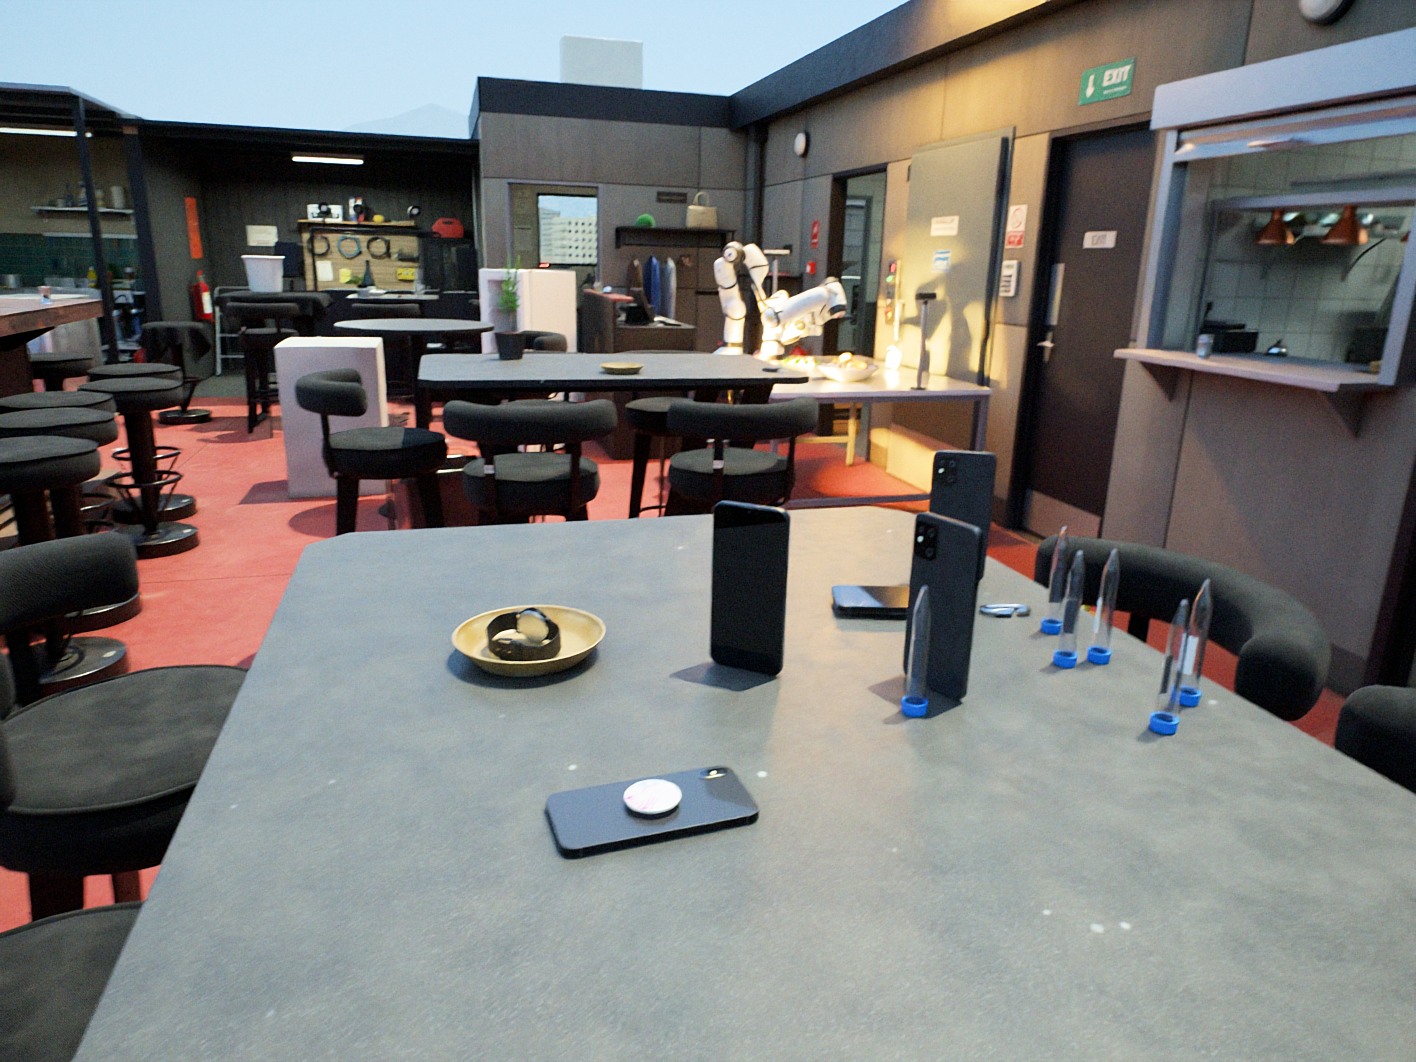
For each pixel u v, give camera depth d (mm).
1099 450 4534
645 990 513
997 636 1015
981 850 643
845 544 1329
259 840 632
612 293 6893
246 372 7426
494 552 1250
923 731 805
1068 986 524
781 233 8360
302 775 711
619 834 636
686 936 554
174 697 1330
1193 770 754
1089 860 636
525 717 810
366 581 1128
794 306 4907
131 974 514
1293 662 1089
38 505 2935
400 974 519
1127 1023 499
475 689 859
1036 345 4923
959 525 827
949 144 5536
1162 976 533
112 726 1246
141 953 529
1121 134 4277
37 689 1339
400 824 654
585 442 7260
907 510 5535
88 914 907
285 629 981
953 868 623
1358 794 726
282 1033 478
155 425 7452
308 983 511
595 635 951
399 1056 466
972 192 5246
